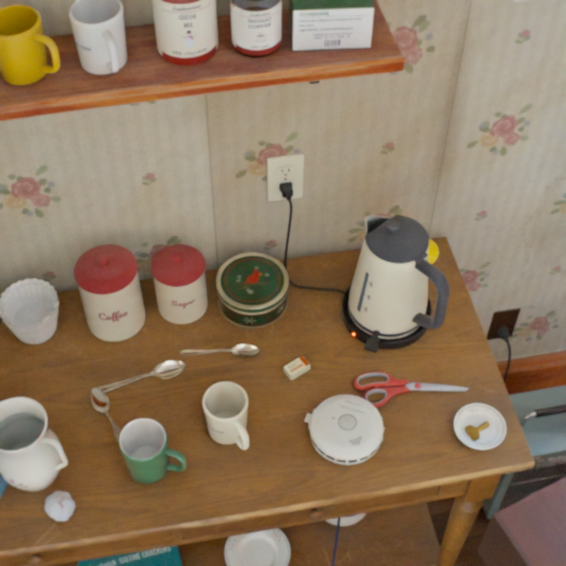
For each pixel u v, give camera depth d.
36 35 1.314
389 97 1.676
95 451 1.668
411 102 1.694
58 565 2.114
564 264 2.167
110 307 1.732
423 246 1.668
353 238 1.960
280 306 1.826
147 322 1.847
